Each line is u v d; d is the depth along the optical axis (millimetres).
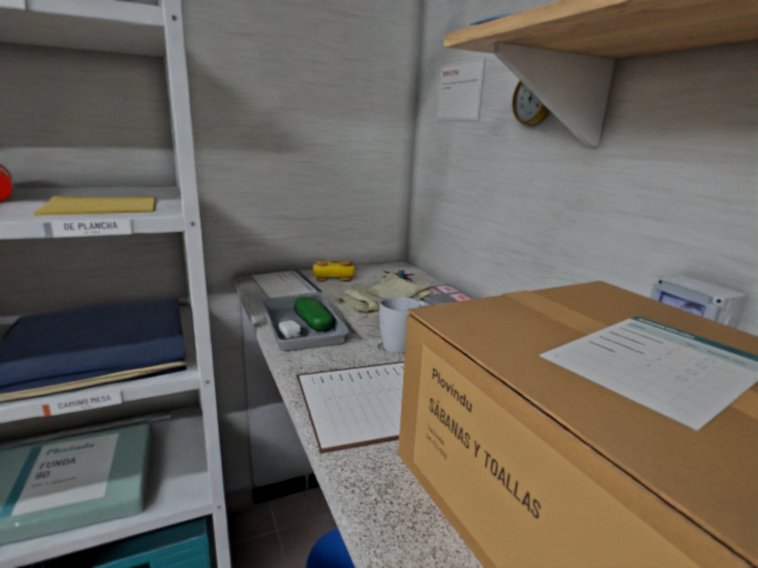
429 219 1464
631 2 476
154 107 1178
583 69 794
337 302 1222
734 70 650
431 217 1451
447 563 498
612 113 832
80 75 1096
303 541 1561
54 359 958
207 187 1291
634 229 815
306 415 740
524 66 744
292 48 1266
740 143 652
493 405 448
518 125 1056
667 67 735
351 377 852
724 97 665
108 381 930
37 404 874
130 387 938
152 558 1105
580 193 915
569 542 377
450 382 513
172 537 1405
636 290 823
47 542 985
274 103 1292
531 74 755
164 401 1439
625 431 359
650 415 382
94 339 1047
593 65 800
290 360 910
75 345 1016
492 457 458
